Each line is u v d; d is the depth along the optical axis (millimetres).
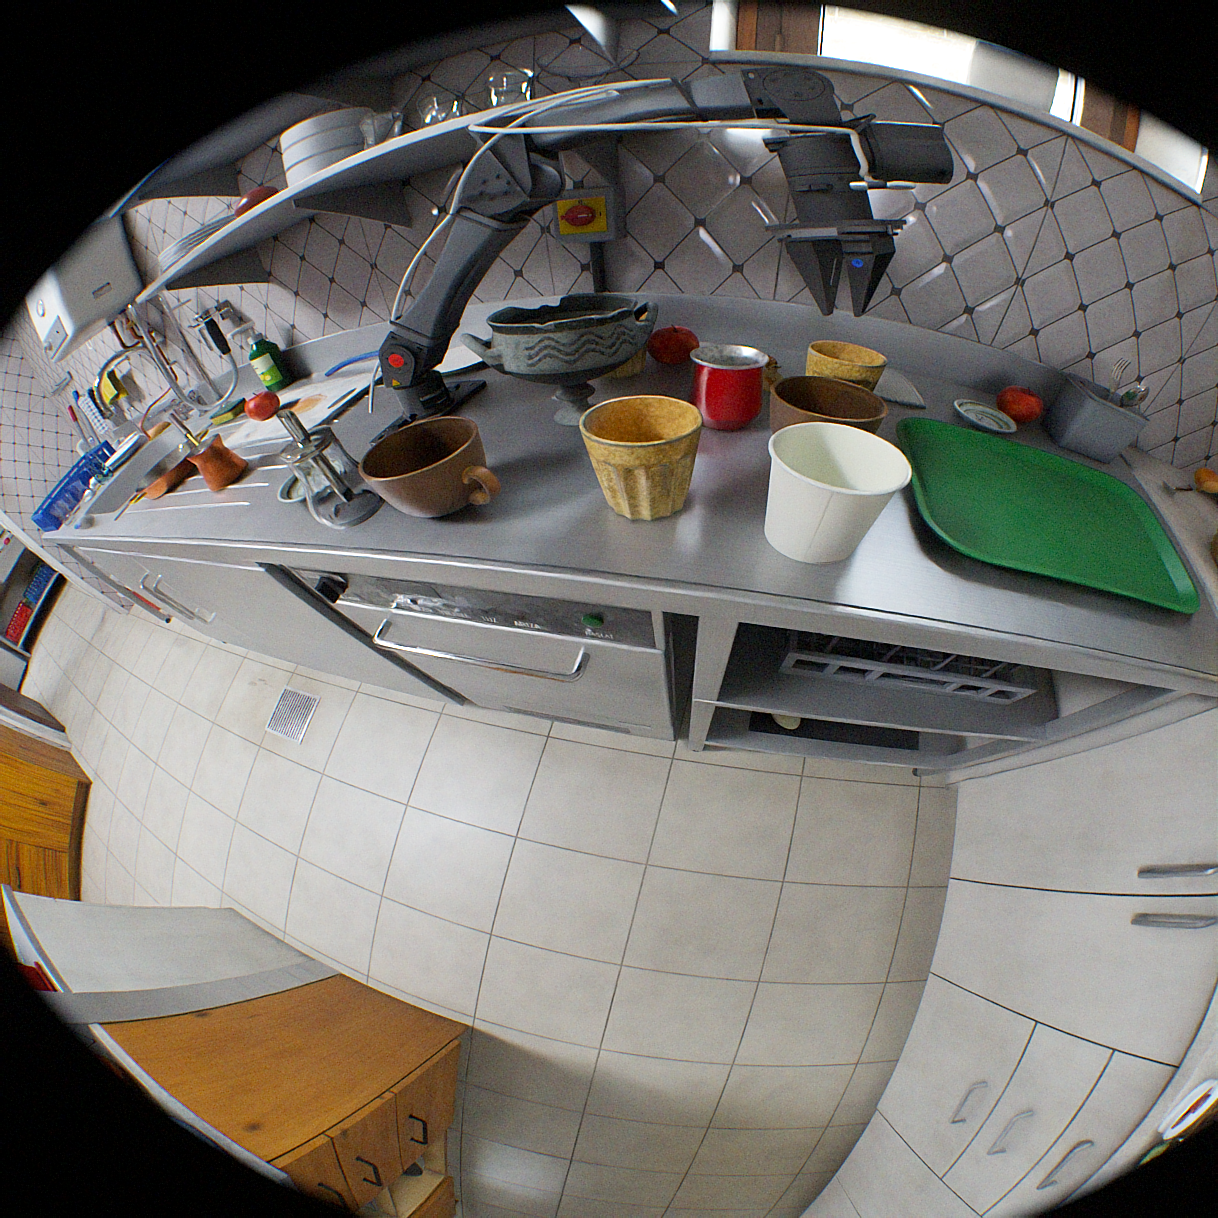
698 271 481
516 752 1119
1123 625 327
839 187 167
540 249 443
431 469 293
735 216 375
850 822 1041
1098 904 418
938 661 689
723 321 559
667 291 524
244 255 269
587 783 1084
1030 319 422
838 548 323
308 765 1045
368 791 1026
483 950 822
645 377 518
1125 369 425
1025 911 568
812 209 196
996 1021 437
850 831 1028
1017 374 520
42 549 621
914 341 524
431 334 335
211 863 804
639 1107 562
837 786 1093
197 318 348
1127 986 259
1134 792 456
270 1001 404
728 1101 582
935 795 1074
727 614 349
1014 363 502
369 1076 312
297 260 356
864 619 322
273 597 526
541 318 365
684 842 1012
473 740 1129
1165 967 225
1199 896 252
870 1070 625
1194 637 324
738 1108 564
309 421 491
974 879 769
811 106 85
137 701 1066
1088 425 441
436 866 936
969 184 227
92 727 946
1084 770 586
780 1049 690
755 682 673
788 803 1069
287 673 1201
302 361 613
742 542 355
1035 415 490
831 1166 361
